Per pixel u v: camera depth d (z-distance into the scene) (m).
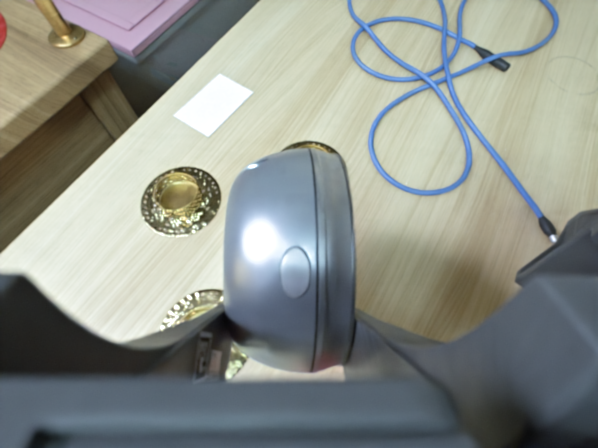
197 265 0.305
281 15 0.451
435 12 0.457
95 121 0.430
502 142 0.367
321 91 0.395
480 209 0.333
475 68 0.414
